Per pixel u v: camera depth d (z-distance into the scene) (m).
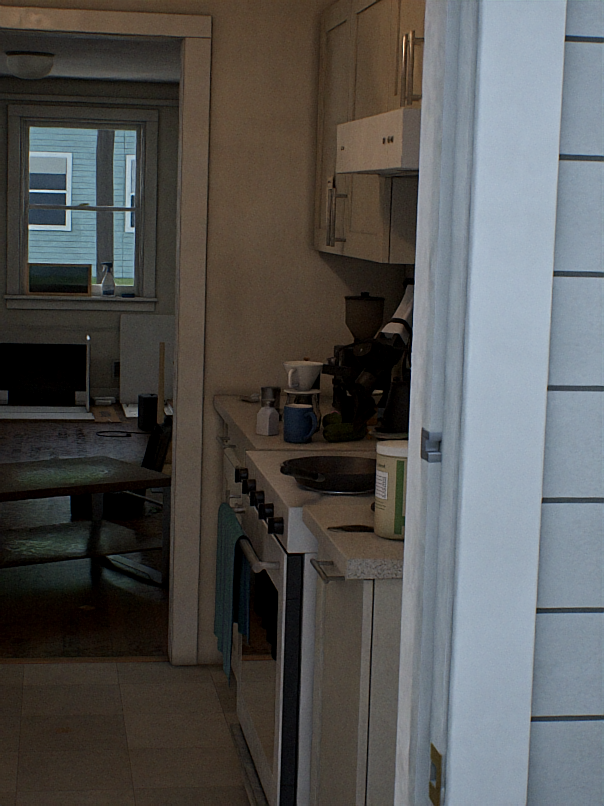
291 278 5.168
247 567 3.725
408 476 1.756
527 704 1.586
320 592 3.298
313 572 3.351
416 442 1.720
